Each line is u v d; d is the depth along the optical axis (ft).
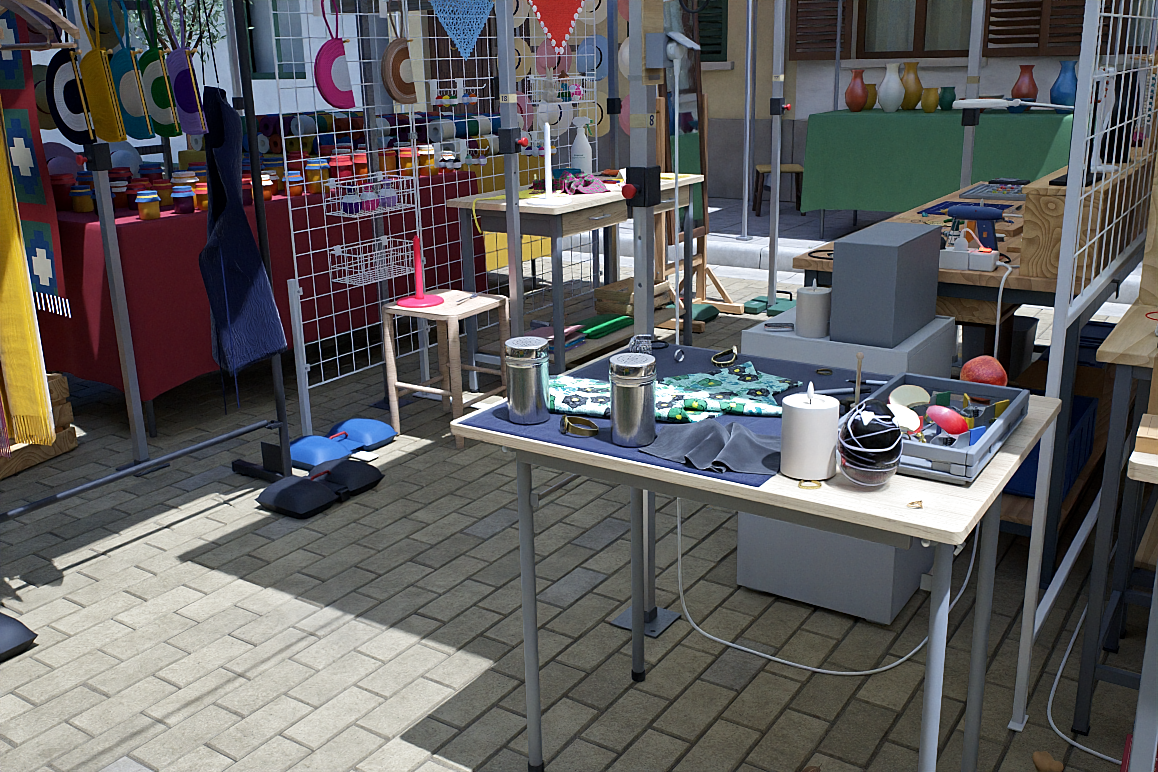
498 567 9.123
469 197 13.327
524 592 6.129
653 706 7.135
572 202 12.658
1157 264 7.009
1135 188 8.908
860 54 25.898
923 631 7.967
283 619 8.360
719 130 27.974
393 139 18.271
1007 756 6.549
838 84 25.169
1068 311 6.301
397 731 6.938
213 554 9.494
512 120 11.345
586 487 10.758
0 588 8.968
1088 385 10.218
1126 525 7.370
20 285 7.899
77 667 7.764
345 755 6.711
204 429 12.754
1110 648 7.636
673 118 16.310
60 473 11.464
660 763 6.567
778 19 16.480
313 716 7.116
